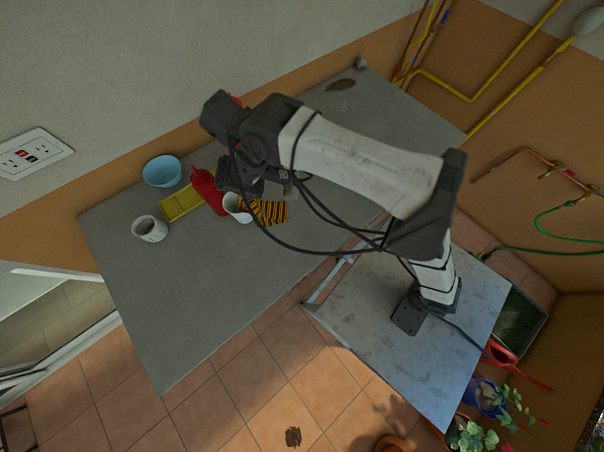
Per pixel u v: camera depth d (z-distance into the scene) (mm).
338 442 1084
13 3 290
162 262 539
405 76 1155
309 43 660
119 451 1050
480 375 1212
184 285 518
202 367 1200
